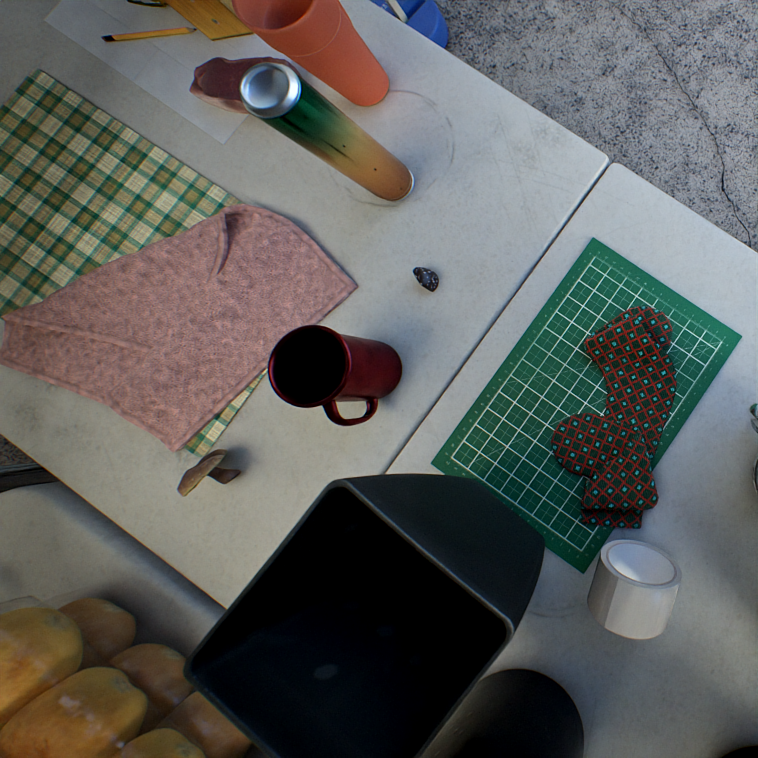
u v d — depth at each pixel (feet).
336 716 0.936
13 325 1.430
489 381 1.426
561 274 1.473
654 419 1.400
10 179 1.504
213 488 1.403
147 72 1.550
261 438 1.419
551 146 1.520
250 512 1.395
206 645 0.854
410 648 1.152
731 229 4.003
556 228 1.490
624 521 1.369
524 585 0.976
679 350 1.435
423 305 1.463
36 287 1.464
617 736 1.325
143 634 1.358
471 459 1.401
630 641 1.353
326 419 1.425
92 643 1.246
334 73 1.350
